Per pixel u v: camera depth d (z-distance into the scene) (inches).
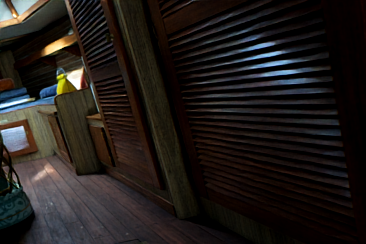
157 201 55.47
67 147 87.24
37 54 122.10
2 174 62.83
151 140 49.51
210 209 46.27
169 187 49.05
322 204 27.10
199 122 40.03
